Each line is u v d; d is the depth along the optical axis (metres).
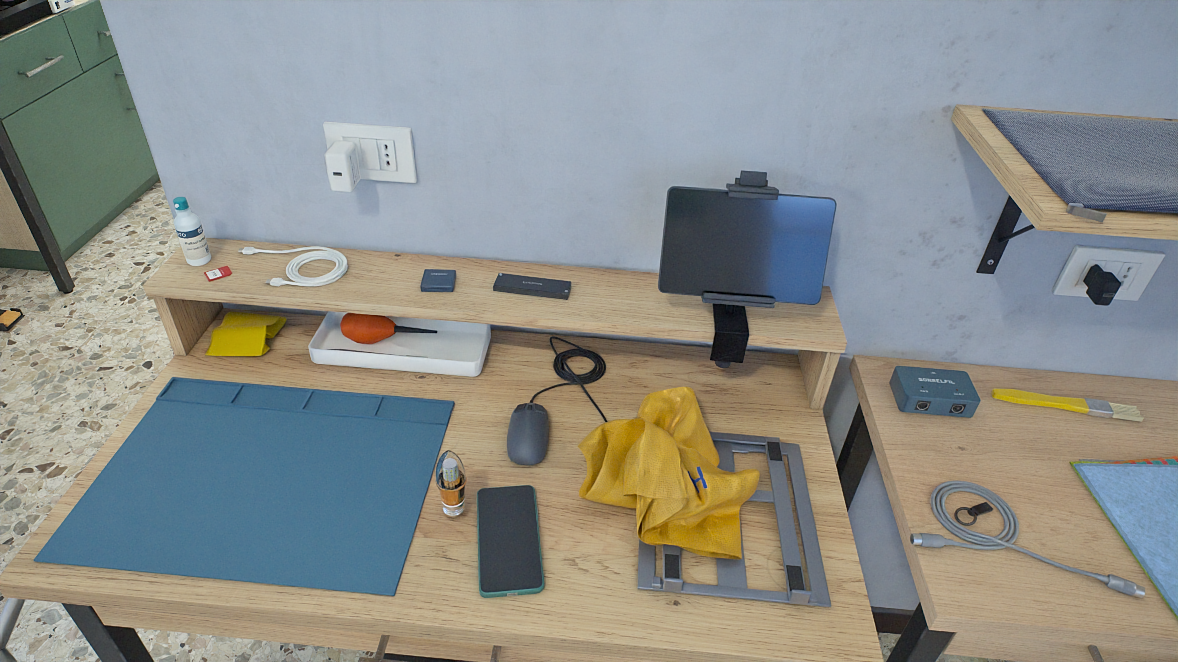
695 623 0.795
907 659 0.927
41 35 2.308
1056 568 0.868
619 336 1.181
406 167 1.020
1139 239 1.008
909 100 0.919
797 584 0.822
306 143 1.020
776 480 0.939
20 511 1.757
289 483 0.916
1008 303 1.086
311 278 1.026
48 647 1.504
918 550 0.880
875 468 1.316
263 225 1.107
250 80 0.971
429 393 1.056
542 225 1.069
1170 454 1.020
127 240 2.686
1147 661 0.888
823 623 0.801
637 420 0.880
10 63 2.202
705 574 0.843
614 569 0.843
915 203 1.002
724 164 0.990
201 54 0.955
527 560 0.838
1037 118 0.876
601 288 1.048
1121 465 0.989
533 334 1.170
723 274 0.940
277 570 0.821
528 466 0.957
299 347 1.122
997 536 0.894
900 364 1.148
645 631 0.786
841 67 0.902
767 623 0.798
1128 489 0.957
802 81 0.915
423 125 0.990
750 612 0.808
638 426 0.893
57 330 2.278
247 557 0.833
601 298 1.029
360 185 1.053
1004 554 0.880
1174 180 0.758
